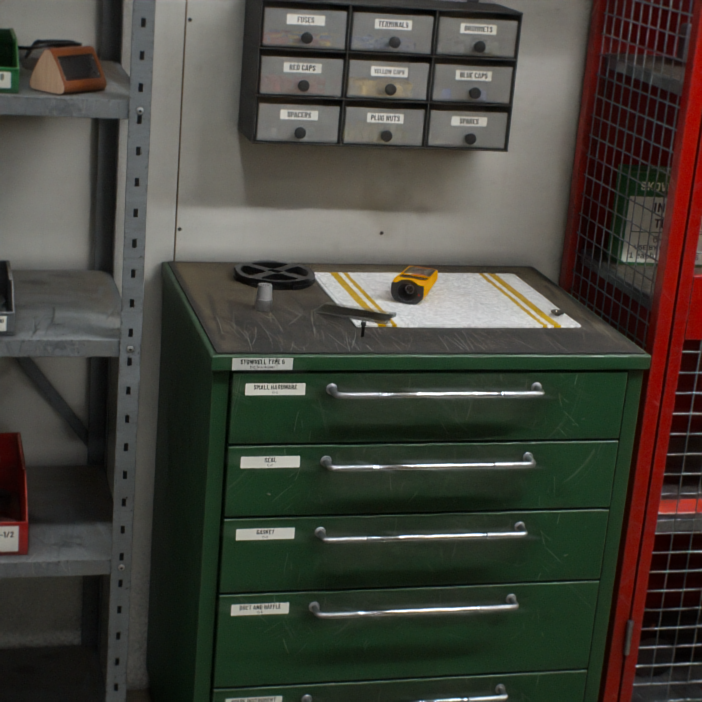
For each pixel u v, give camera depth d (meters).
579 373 2.798
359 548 2.800
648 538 3.062
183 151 3.112
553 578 2.914
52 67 2.592
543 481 2.847
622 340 2.880
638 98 3.034
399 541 2.771
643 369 2.823
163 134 3.092
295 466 2.722
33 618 3.335
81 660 3.301
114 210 3.078
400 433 2.751
